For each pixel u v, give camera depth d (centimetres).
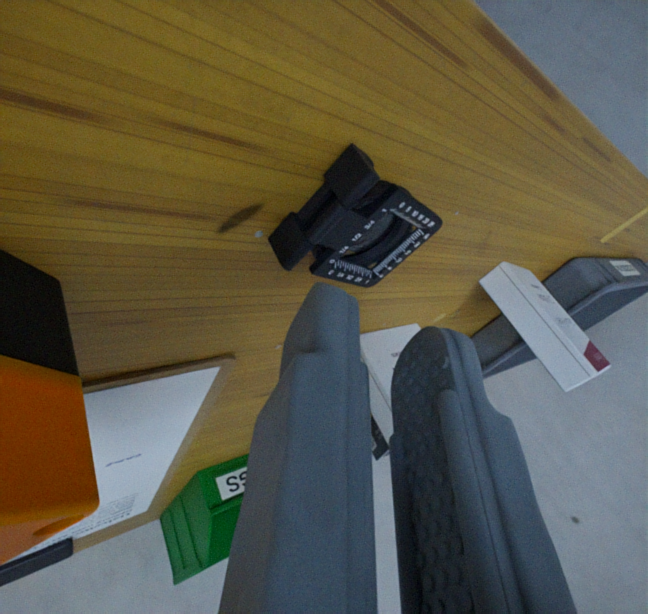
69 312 12.2
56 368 9.0
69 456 8.1
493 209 19.6
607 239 34.6
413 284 23.0
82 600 40.7
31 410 7.8
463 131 13.6
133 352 15.6
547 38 63.8
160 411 20.7
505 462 7.7
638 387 56.8
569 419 63.6
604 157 20.5
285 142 10.6
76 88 7.4
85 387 15.7
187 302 14.5
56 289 10.6
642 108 55.3
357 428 6.9
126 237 10.8
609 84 58.0
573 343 24.0
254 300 16.5
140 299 13.2
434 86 11.3
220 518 49.6
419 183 14.9
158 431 23.0
